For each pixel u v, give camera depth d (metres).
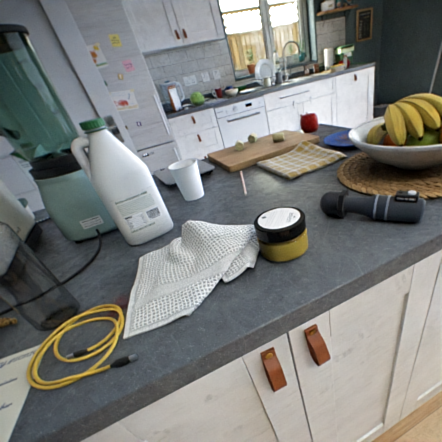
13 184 1.555
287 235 0.421
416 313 0.592
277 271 0.445
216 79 3.283
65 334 0.414
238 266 0.449
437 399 1.112
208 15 2.728
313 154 0.864
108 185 0.514
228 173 0.885
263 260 0.475
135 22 2.520
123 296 0.463
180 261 0.476
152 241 0.603
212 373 0.388
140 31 2.569
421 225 0.477
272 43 3.511
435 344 0.748
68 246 0.659
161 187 0.893
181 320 0.395
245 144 1.061
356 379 0.644
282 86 3.092
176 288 0.430
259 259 0.480
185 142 2.962
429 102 0.548
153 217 0.587
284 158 0.881
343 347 0.538
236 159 0.917
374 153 0.590
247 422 0.517
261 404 0.507
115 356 0.363
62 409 0.314
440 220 0.479
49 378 0.353
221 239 0.470
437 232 0.453
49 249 0.665
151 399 0.336
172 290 0.429
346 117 3.680
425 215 0.499
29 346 0.406
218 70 3.240
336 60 3.704
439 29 3.260
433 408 1.089
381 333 0.583
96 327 0.414
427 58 3.503
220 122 3.011
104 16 2.192
